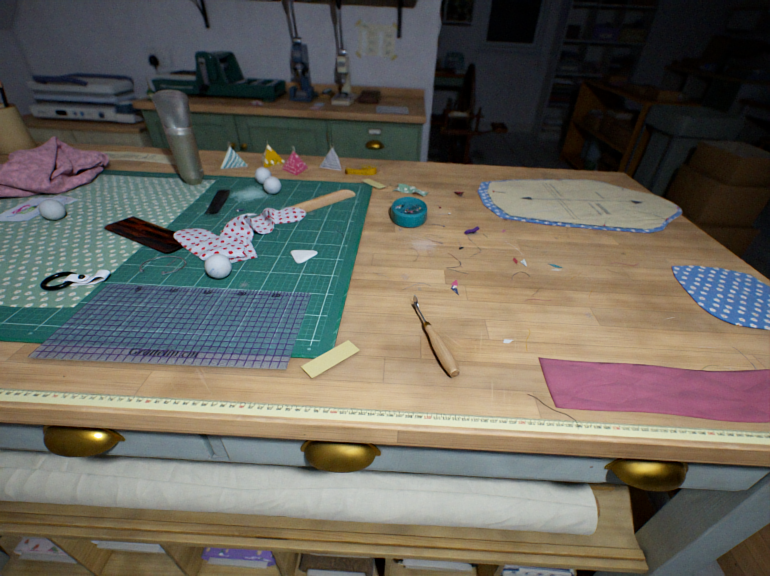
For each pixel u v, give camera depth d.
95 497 0.683
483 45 4.817
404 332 0.501
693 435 0.391
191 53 2.230
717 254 0.713
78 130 2.033
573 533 0.695
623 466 0.465
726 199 2.193
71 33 2.193
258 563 0.898
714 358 0.486
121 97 2.106
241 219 0.673
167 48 2.220
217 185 0.879
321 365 0.444
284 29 2.143
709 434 0.393
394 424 0.388
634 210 0.857
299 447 0.481
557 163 4.263
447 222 0.777
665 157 2.585
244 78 2.176
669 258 0.693
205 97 2.053
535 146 4.812
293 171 0.969
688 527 0.602
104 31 2.181
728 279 0.637
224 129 1.989
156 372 0.430
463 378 0.441
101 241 0.652
